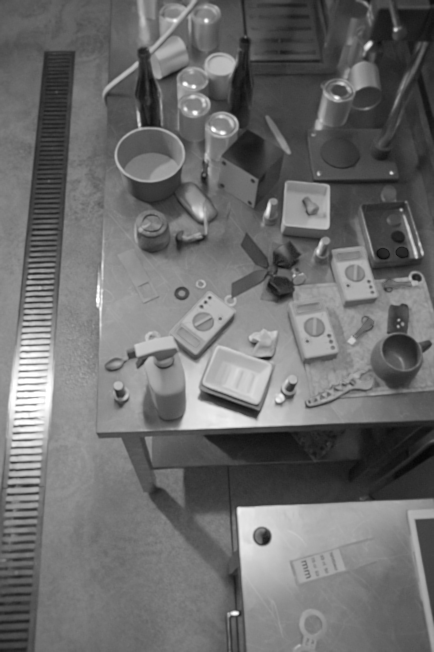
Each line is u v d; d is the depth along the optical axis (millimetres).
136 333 1211
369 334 1225
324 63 1495
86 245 2287
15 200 2362
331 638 947
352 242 1323
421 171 1409
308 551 1001
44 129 2521
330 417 1152
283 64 1502
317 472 1955
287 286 1245
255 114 1471
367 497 1919
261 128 1453
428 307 1257
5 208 2344
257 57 1499
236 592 1795
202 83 1404
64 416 2002
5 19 2788
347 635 950
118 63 1526
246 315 1238
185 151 1414
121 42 1558
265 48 1513
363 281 1245
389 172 1390
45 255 2263
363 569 992
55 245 2290
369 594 976
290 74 1532
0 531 1844
